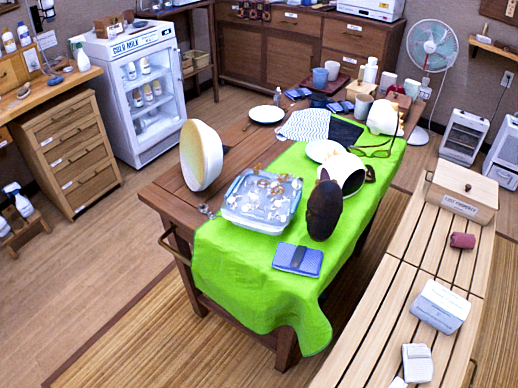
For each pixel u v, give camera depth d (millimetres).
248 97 2758
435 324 800
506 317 1215
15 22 1294
